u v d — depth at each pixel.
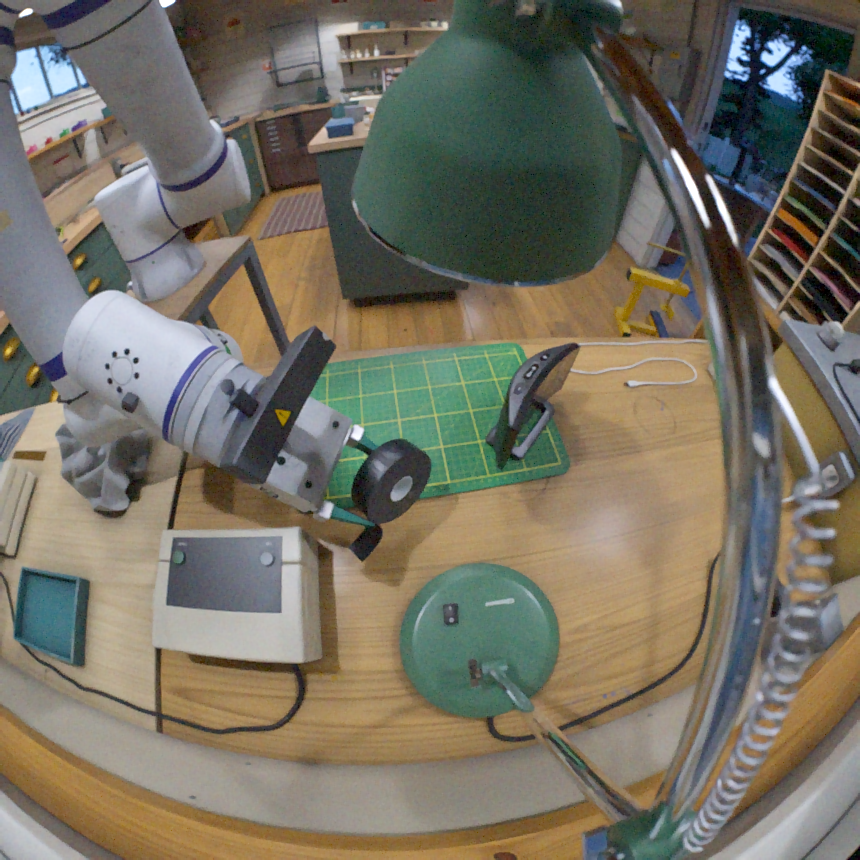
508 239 0.124
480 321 1.681
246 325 1.729
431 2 1.733
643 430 0.457
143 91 0.219
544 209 0.112
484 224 0.120
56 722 0.143
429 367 0.522
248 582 0.294
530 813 0.128
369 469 0.303
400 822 0.136
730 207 1.853
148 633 0.305
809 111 2.054
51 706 0.170
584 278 1.933
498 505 0.405
